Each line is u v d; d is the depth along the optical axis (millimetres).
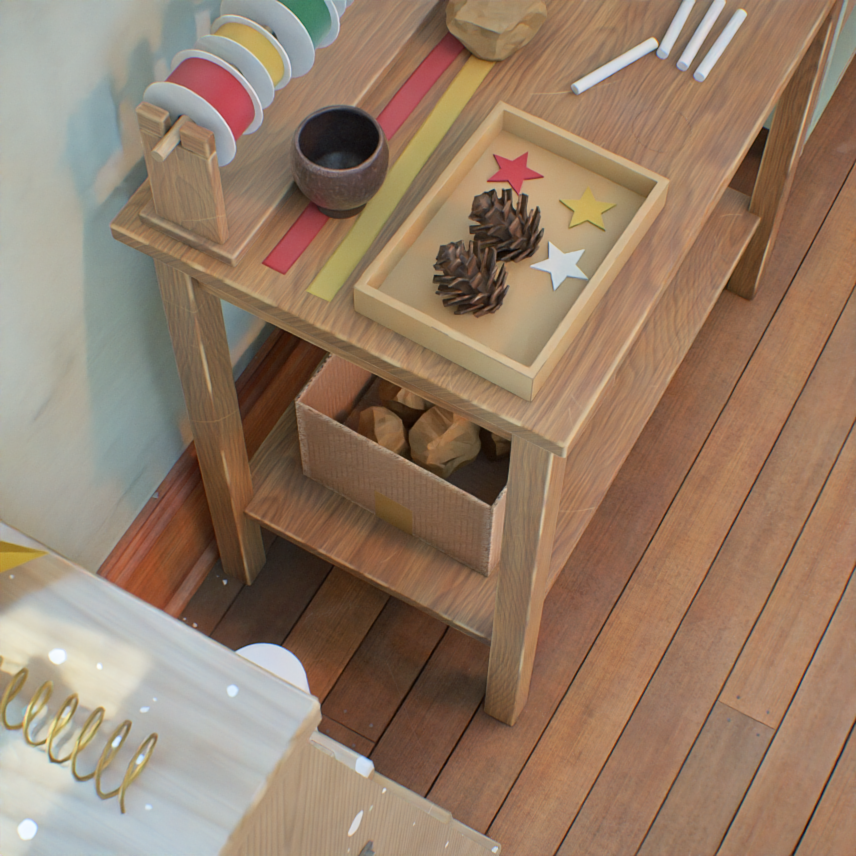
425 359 1342
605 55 1517
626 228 1369
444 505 1758
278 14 1322
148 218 1398
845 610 2018
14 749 671
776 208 2076
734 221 2101
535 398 1324
